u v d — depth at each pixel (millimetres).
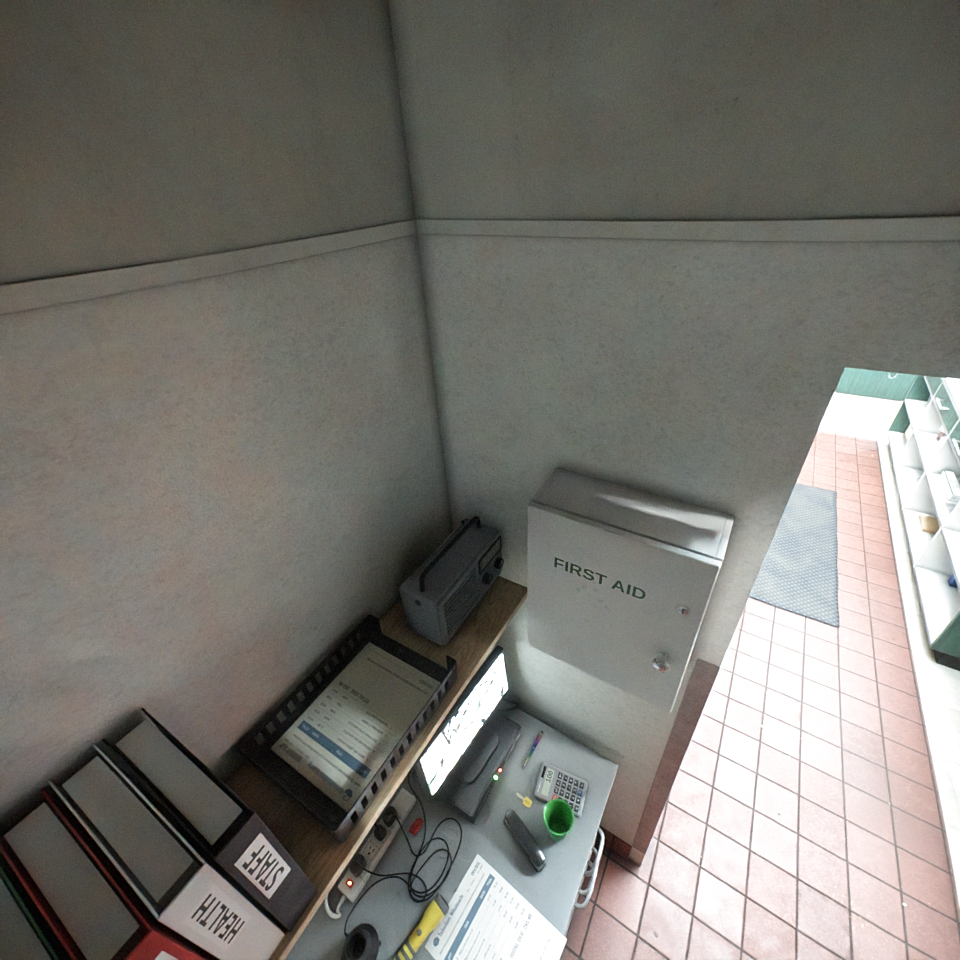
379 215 806
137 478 587
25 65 429
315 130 669
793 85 542
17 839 550
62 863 528
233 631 774
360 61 703
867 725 2239
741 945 1654
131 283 526
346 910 1208
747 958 1629
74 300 490
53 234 469
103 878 514
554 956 1124
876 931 1677
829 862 1830
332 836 770
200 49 533
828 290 616
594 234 725
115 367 538
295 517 823
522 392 960
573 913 1729
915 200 539
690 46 569
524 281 832
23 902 496
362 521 983
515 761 1478
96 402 531
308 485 830
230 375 654
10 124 430
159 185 530
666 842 1889
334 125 692
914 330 594
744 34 542
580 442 948
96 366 523
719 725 2258
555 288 808
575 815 1342
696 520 845
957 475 3096
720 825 1930
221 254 598
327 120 680
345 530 945
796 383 690
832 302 621
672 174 639
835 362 652
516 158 733
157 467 604
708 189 627
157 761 609
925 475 3164
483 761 1421
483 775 1402
